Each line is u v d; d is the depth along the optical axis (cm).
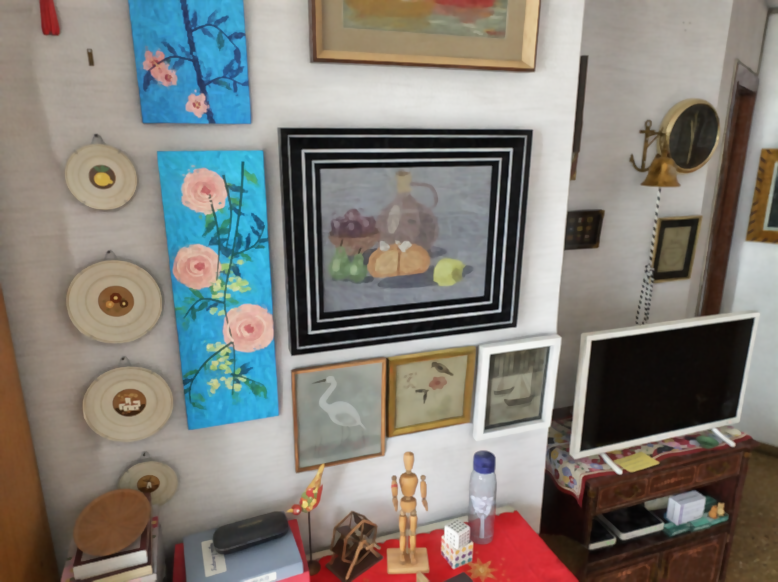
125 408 111.8
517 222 127.9
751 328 189.0
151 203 104.4
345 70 110.1
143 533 101.7
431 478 143.7
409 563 130.1
